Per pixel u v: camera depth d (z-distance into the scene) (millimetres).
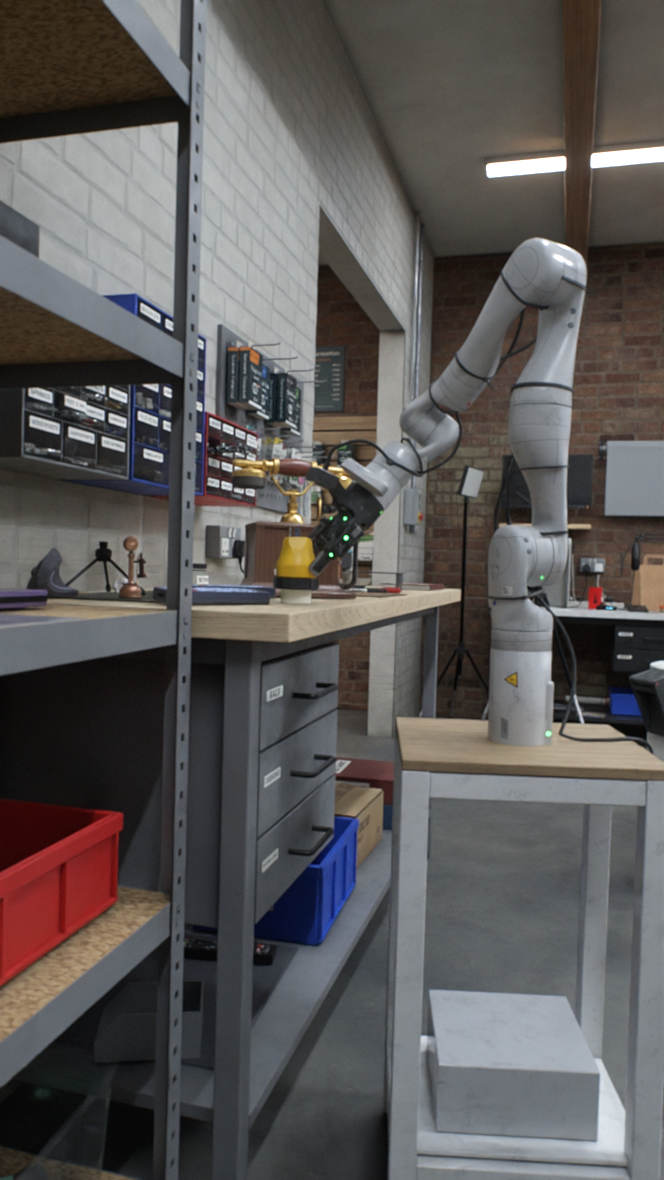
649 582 4860
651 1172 1157
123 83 1081
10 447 1244
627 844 3036
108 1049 1333
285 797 1326
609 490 5158
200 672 1229
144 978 1606
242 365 2274
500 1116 1220
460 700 5551
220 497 1946
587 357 5291
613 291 5242
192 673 1232
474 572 5507
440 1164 1177
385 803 2578
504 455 5271
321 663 1493
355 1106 1515
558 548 1273
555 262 1216
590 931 1442
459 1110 1222
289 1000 1547
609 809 1435
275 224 2663
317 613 1230
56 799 1297
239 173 2370
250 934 1196
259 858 1221
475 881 2630
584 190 4017
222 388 2276
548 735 1278
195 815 1236
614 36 3209
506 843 3007
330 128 3191
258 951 1681
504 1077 1218
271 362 2632
